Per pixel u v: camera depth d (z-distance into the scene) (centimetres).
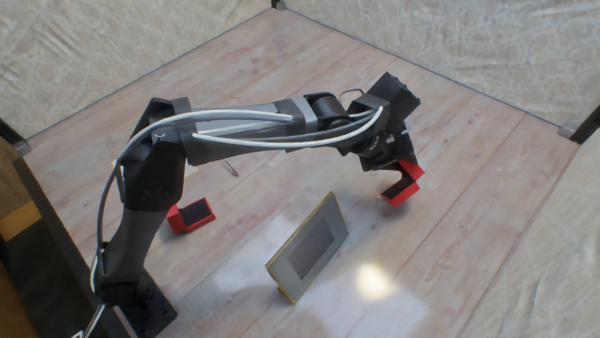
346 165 80.4
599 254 29.2
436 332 56.7
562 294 30.5
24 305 137.4
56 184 83.2
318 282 63.4
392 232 68.7
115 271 48.9
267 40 117.4
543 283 37.1
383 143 51.5
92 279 52.7
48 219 77.2
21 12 77.9
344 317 59.2
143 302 62.8
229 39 119.7
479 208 70.7
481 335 45.0
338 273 64.2
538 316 32.0
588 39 67.7
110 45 96.2
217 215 74.3
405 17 94.9
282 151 84.7
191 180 80.9
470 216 69.7
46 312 134.9
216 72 107.8
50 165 87.4
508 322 38.7
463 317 57.9
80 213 77.3
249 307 61.5
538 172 75.2
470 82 92.9
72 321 132.0
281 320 59.7
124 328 61.0
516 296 42.8
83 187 82.0
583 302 25.9
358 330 57.8
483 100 90.9
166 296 63.8
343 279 63.4
